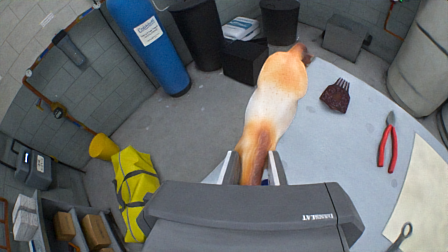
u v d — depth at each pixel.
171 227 0.056
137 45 1.122
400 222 0.171
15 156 0.708
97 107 1.449
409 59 0.739
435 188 0.154
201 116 1.543
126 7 0.831
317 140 0.329
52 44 0.741
